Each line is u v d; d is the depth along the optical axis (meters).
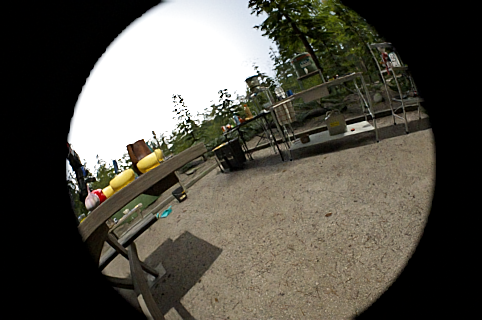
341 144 1.640
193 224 1.466
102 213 0.163
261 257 0.729
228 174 2.787
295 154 2.119
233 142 2.721
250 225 1.074
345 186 0.937
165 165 0.311
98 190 0.276
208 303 0.497
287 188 1.346
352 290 0.300
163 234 1.493
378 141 1.164
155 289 0.618
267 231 0.929
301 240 0.724
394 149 0.893
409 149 0.725
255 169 2.326
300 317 0.302
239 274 0.663
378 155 0.994
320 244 0.631
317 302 0.341
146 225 0.845
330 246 0.585
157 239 1.415
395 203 0.512
